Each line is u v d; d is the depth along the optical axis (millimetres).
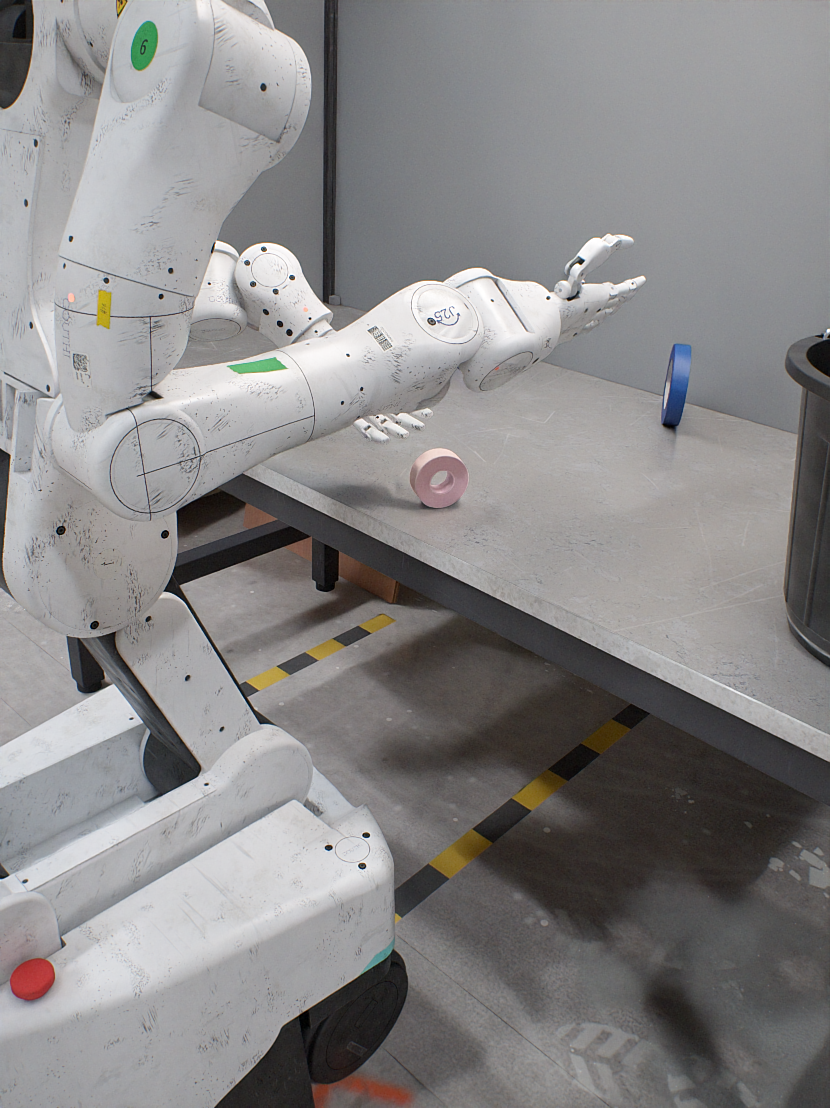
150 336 621
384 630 2250
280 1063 1066
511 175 1700
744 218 1431
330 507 1164
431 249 1883
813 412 814
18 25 761
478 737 1904
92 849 990
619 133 1531
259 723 1161
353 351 776
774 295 1434
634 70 1482
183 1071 970
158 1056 948
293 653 2140
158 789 1193
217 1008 981
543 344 905
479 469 1269
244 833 1112
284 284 1091
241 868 1064
